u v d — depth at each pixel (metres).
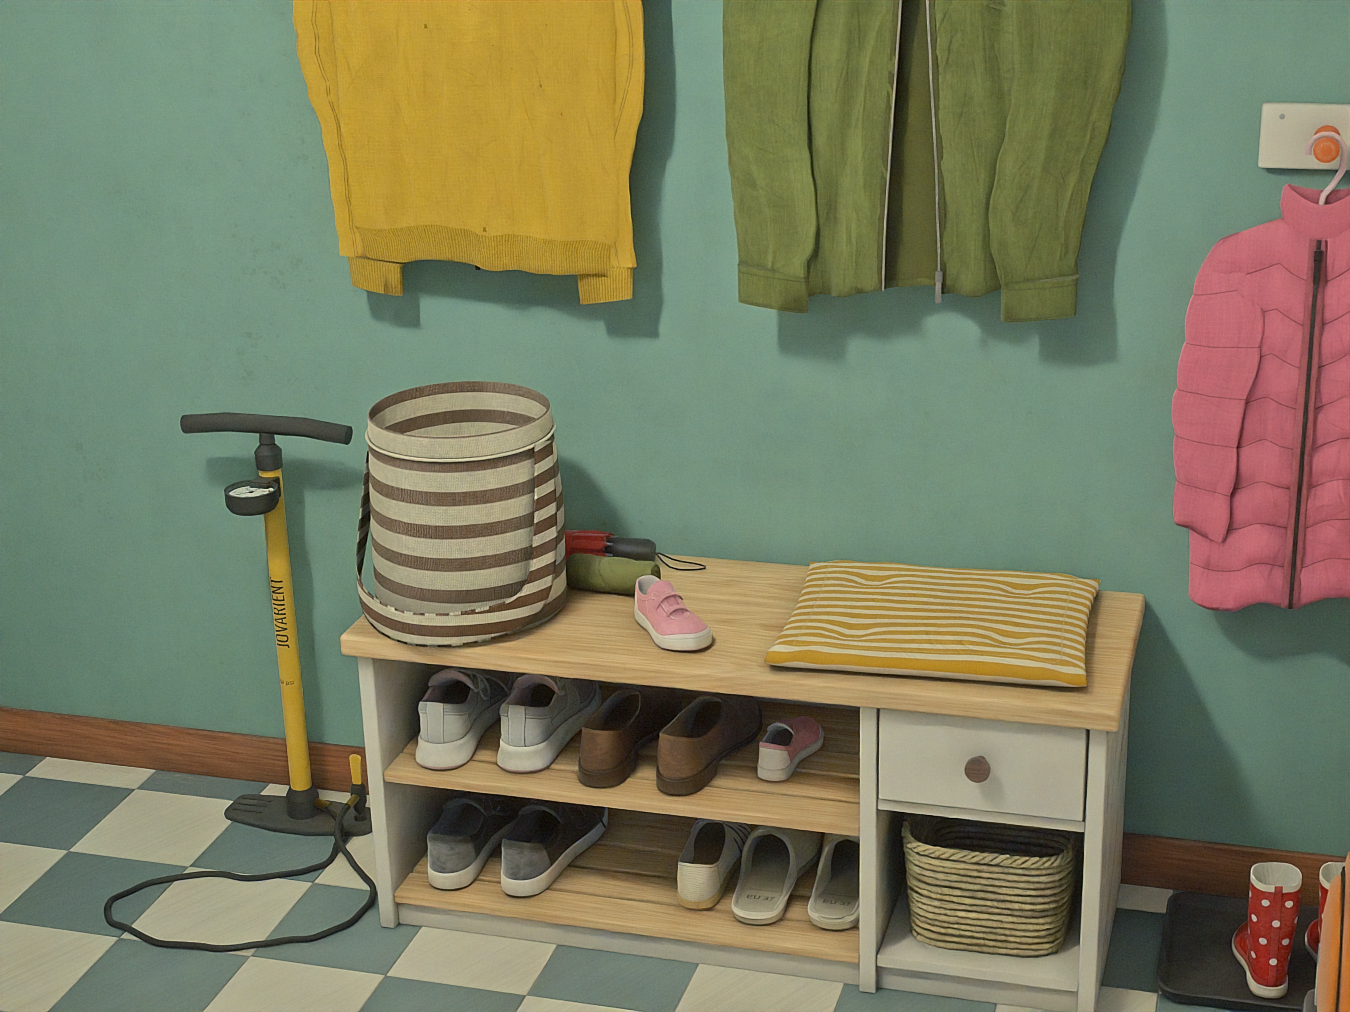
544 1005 2.863
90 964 2.985
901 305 2.916
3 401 3.371
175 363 3.261
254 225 3.144
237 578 3.364
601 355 3.063
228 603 3.385
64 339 3.301
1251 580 2.815
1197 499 2.806
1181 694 2.997
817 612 2.830
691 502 3.103
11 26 3.142
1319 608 2.901
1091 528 2.950
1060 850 3.031
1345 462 2.730
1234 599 2.828
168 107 3.117
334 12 2.914
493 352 3.108
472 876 3.050
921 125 2.756
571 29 2.814
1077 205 2.731
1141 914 3.034
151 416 3.305
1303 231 2.671
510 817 3.166
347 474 3.245
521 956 2.975
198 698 3.464
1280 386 2.719
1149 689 3.008
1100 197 2.793
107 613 3.456
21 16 3.132
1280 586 2.812
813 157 2.780
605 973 2.930
